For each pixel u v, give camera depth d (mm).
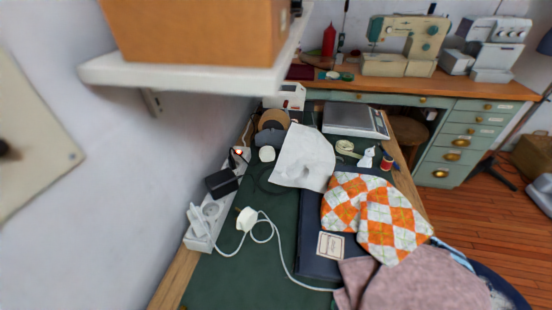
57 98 234
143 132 361
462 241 1230
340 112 833
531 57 1415
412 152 1331
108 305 329
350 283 379
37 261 233
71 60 244
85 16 253
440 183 1478
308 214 503
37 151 217
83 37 253
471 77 1155
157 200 414
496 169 1669
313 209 513
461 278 372
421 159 1387
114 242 327
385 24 1100
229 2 185
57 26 227
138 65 231
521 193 1486
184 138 481
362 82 1159
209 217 481
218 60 219
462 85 1109
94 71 232
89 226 286
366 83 1148
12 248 211
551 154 1643
